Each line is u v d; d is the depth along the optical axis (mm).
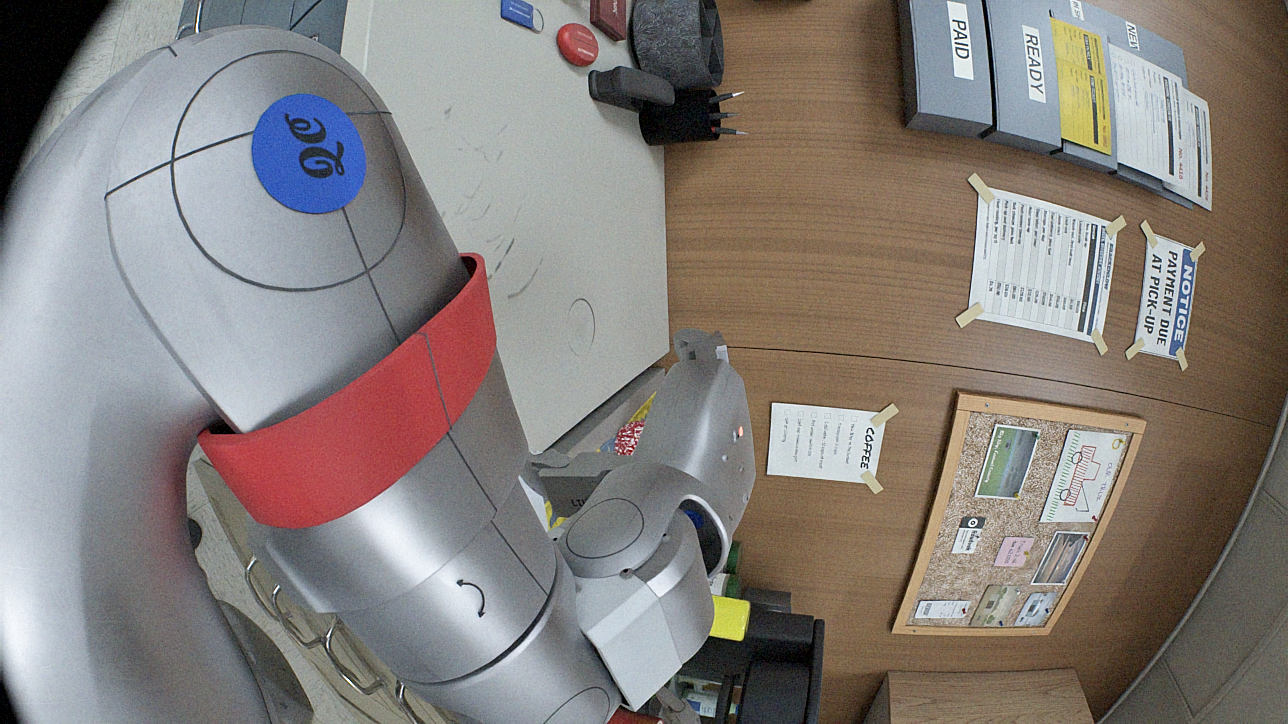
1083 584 740
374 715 652
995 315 587
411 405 54
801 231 616
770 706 601
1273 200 258
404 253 55
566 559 127
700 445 176
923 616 855
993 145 473
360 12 114
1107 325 529
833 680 1032
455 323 61
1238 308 397
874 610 896
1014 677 873
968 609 824
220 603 317
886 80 474
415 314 58
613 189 464
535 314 362
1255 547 476
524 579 86
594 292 463
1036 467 659
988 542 745
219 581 523
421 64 168
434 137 203
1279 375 388
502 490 78
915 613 859
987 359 622
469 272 82
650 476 155
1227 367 451
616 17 341
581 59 311
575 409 454
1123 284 490
